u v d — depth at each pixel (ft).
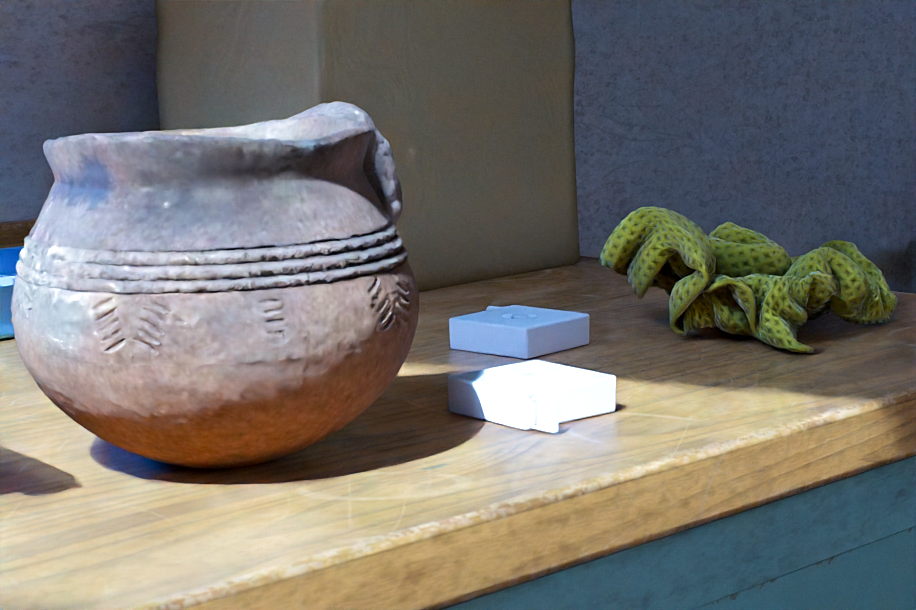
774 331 2.808
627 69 4.787
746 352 2.820
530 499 2.013
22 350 2.100
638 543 2.146
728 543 2.559
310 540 1.865
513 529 1.993
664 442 2.249
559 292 3.462
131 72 3.746
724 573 2.560
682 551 2.490
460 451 2.228
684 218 2.966
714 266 2.950
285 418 2.039
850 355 2.776
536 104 3.704
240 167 1.990
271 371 1.988
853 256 3.142
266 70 3.371
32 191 3.617
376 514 1.956
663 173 4.930
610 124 4.764
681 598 2.499
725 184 5.118
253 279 1.971
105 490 2.081
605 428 2.332
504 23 3.610
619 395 2.528
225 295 1.963
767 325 2.817
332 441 2.296
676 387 2.573
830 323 3.058
